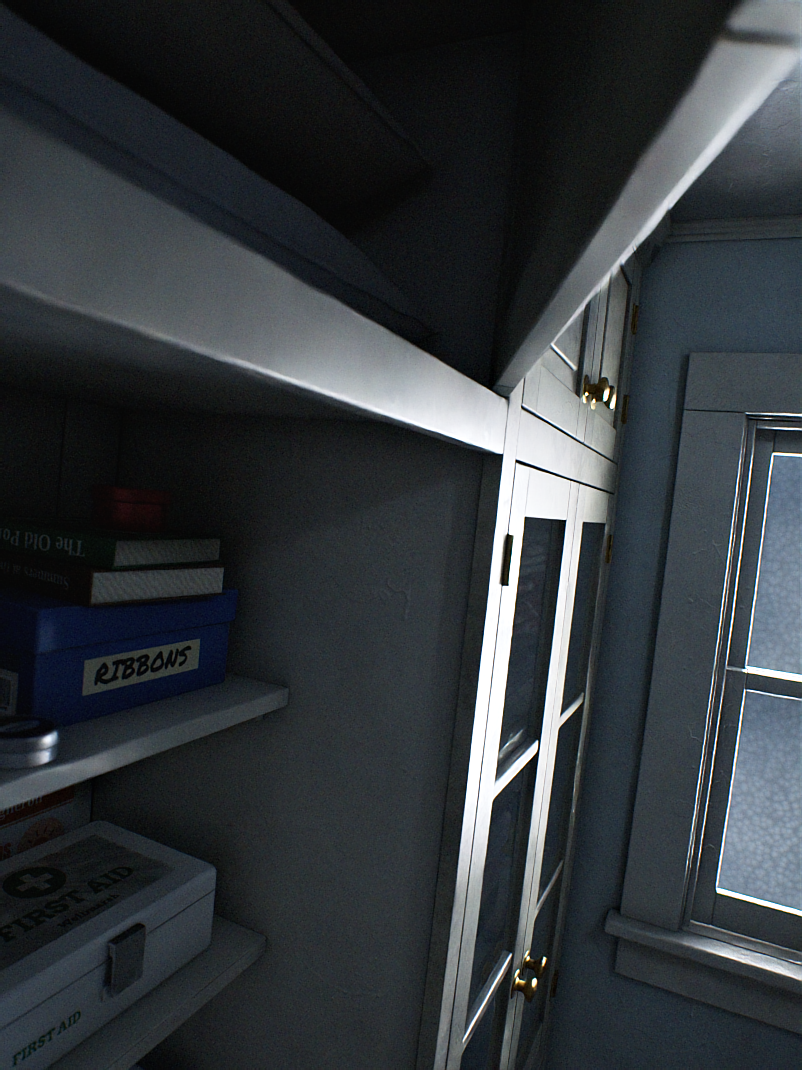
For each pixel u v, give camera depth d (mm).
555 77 405
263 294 310
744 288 1184
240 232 412
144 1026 613
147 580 611
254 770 771
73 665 566
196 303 273
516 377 539
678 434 1230
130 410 852
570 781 1210
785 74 779
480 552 650
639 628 1258
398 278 698
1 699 551
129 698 625
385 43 687
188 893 689
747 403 1164
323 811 733
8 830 726
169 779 824
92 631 574
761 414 1170
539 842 993
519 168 576
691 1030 1213
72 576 569
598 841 1286
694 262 1218
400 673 696
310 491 741
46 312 232
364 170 582
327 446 732
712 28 143
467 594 666
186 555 661
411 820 690
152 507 660
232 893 784
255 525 771
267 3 427
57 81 297
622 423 1229
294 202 476
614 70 247
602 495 1127
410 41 680
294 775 749
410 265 692
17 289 207
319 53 479
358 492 716
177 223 259
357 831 716
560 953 1303
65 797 789
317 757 737
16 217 203
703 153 188
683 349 1227
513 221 578
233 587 784
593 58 290
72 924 606
